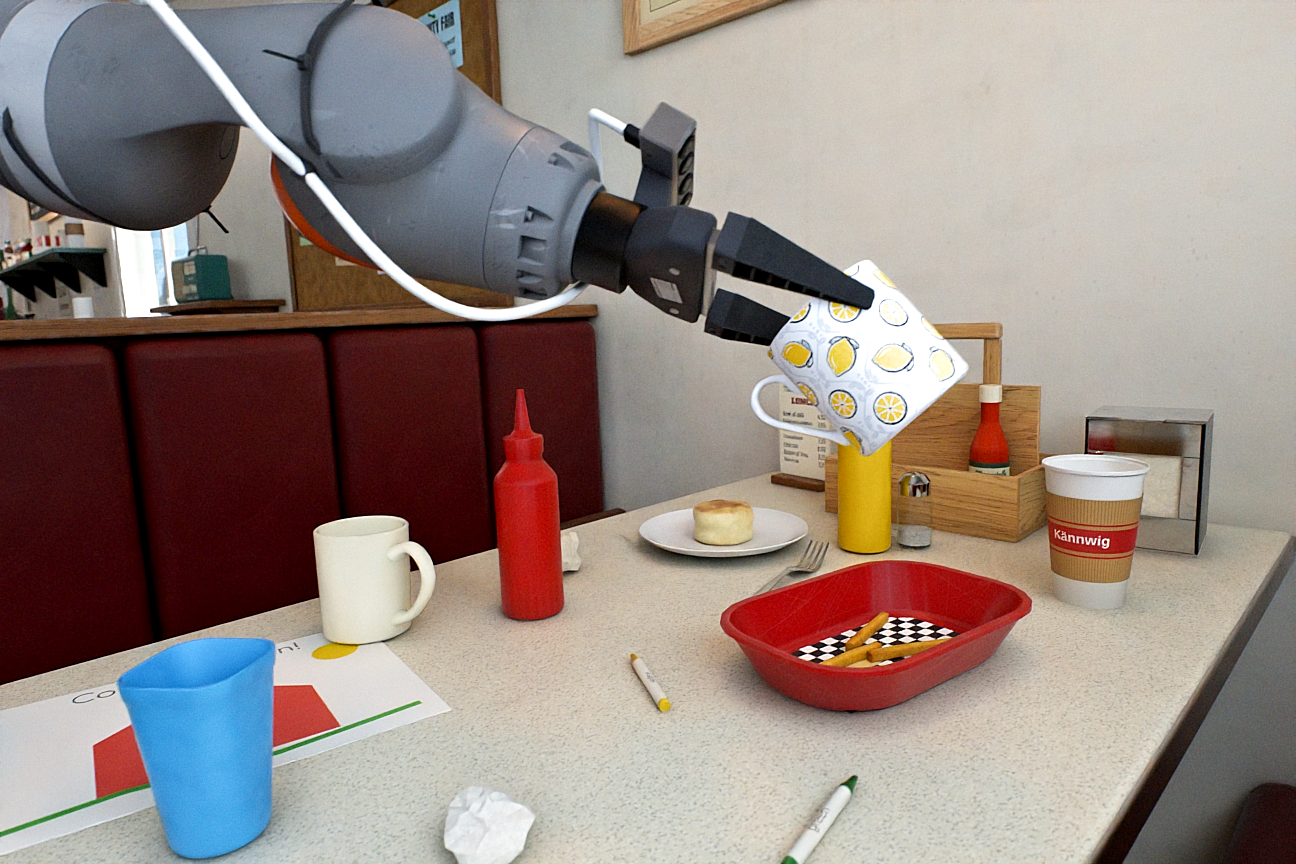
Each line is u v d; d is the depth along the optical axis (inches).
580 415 64.43
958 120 44.01
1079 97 39.77
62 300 205.65
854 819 17.08
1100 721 20.60
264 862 16.41
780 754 19.70
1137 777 18.31
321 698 23.53
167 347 43.46
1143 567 32.11
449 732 21.38
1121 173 38.94
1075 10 39.37
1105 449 34.44
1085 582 27.97
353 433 51.22
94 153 18.11
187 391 44.13
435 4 75.39
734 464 58.22
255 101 16.38
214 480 45.44
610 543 38.54
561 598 29.68
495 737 21.03
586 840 16.74
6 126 17.94
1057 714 21.04
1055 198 41.14
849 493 35.08
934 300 46.29
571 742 20.64
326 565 26.95
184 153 18.62
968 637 21.84
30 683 25.32
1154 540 33.77
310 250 100.55
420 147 16.84
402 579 27.93
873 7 46.50
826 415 18.52
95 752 20.91
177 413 43.85
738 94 53.79
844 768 18.99
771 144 52.52
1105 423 34.31
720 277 56.87
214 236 124.68
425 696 23.41
